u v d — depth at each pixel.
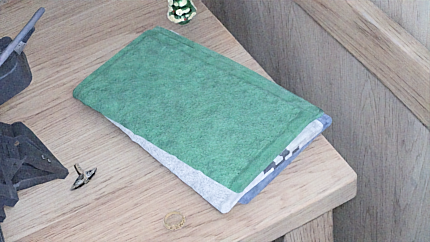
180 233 0.676
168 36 0.858
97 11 0.954
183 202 0.702
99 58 0.882
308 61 0.927
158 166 0.741
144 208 0.704
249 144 0.710
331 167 0.705
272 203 0.685
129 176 0.737
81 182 0.738
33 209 0.723
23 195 0.739
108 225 0.695
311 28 0.873
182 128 0.740
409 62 0.648
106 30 0.921
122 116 0.768
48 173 0.704
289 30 0.942
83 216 0.708
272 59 1.050
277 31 0.983
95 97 0.796
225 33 0.878
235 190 0.677
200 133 0.731
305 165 0.712
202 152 0.712
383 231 0.929
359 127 0.866
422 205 0.789
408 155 0.773
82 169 0.722
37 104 0.839
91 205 0.716
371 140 0.849
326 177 0.697
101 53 0.888
